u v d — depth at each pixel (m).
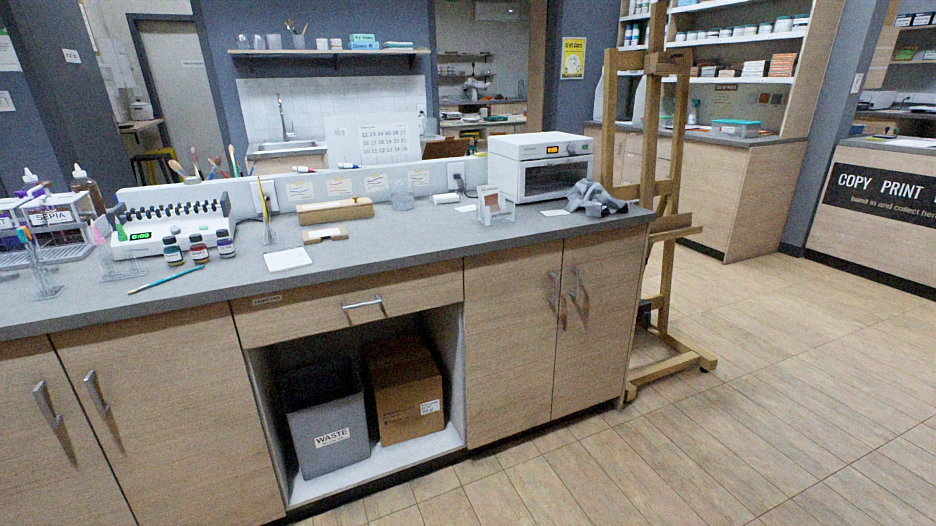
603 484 1.538
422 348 1.695
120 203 1.267
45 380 0.952
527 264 1.377
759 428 1.765
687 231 1.967
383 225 1.429
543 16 4.158
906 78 4.936
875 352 2.220
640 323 2.427
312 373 1.550
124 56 4.563
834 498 1.470
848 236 3.016
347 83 3.426
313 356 1.727
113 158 3.703
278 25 3.138
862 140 2.920
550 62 4.158
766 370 2.104
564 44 4.073
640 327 2.480
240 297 1.043
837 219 3.060
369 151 1.713
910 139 2.926
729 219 3.151
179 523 1.210
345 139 1.662
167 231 1.225
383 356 1.651
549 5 4.021
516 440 1.731
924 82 4.806
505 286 1.373
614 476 1.568
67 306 0.950
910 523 1.384
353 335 1.766
